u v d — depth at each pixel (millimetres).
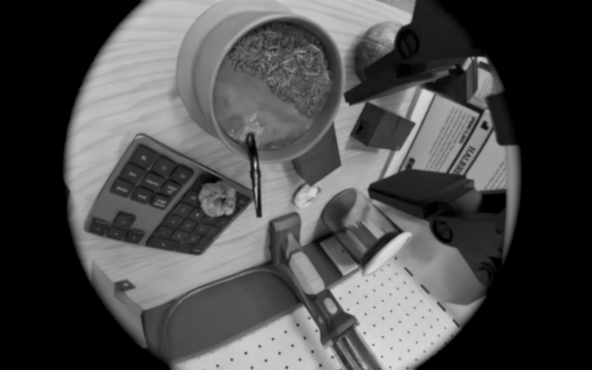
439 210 73
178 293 315
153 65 134
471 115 303
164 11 117
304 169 232
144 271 247
